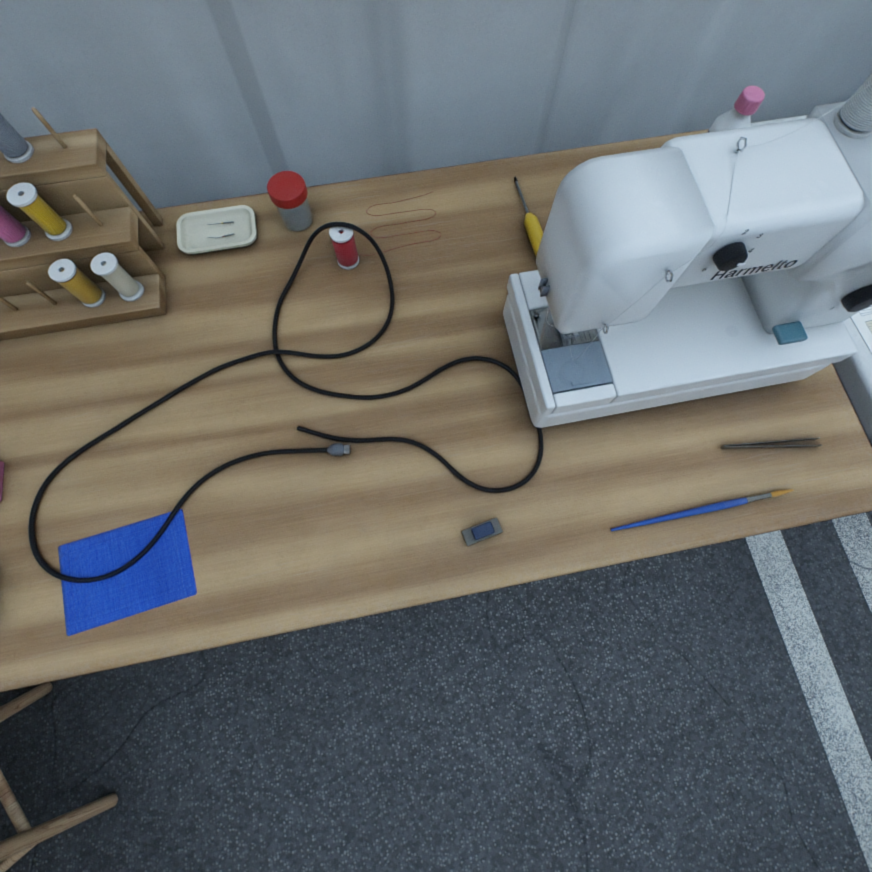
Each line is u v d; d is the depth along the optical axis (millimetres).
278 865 1071
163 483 571
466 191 703
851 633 1230
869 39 818
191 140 752
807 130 371
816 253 402
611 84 799
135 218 598
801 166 360
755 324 545
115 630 524
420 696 1174
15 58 606
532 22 685
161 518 558
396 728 1153
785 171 359
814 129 371
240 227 676
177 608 531
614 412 578
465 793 1116
